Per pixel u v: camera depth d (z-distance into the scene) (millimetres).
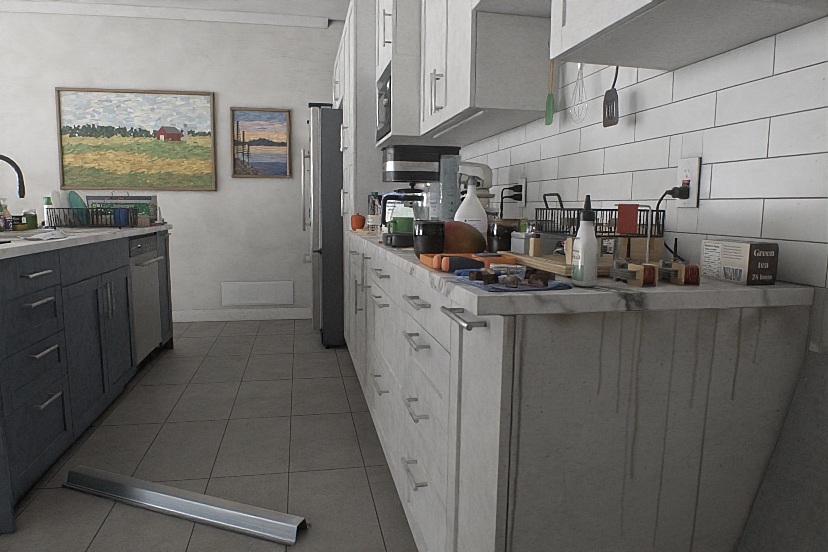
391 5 2564
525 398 871
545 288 891
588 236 927
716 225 1194
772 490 953
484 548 948
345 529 1781
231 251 4972
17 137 4498
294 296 5139
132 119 4652
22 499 1904
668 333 908
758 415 970
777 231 1035
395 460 1915
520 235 1320
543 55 1899
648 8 923
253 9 4612
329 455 2320
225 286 4990
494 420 892
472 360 1032
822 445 890
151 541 1688
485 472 966
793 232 1000
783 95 1013
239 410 2818
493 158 2583
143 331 3232
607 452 915
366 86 3118
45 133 4538
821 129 937
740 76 1114
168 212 4820
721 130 1172
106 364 2602
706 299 915
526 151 2206
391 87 2597
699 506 970
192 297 4956
